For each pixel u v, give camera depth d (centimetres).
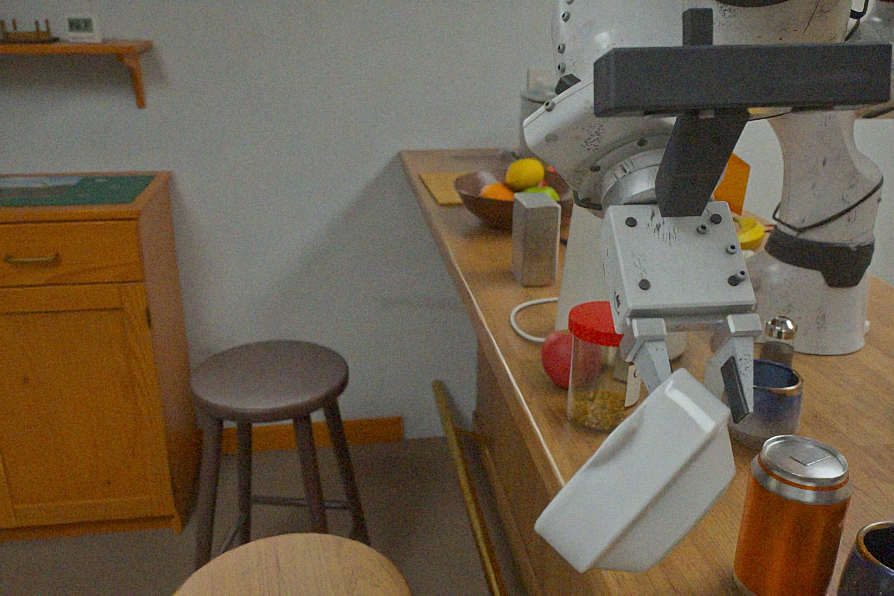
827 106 34.6
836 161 91.3
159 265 199.4
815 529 53.1
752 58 33.6
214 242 224.5
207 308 231.2
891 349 100.3
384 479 235.4
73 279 180.3
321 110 215.7
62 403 192.0
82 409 193.3
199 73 207.7
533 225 116.7
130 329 186.5
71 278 180.1
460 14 211.9
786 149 95.0
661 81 33.4
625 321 42.4
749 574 56.8
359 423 250.9
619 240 43.2
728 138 38.2
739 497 70.7
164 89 207.9
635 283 41.9
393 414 253.0
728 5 43.5
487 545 174.4
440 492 229.5
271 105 213.3
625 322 42.4
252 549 106.1
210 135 213.8
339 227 228.2
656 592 59.5
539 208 115.9
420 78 216.4
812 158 92.5
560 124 42.0
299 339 239.0
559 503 37.6
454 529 213.9
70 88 204.5
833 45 33.7
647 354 40.8
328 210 225.9
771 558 55.0
